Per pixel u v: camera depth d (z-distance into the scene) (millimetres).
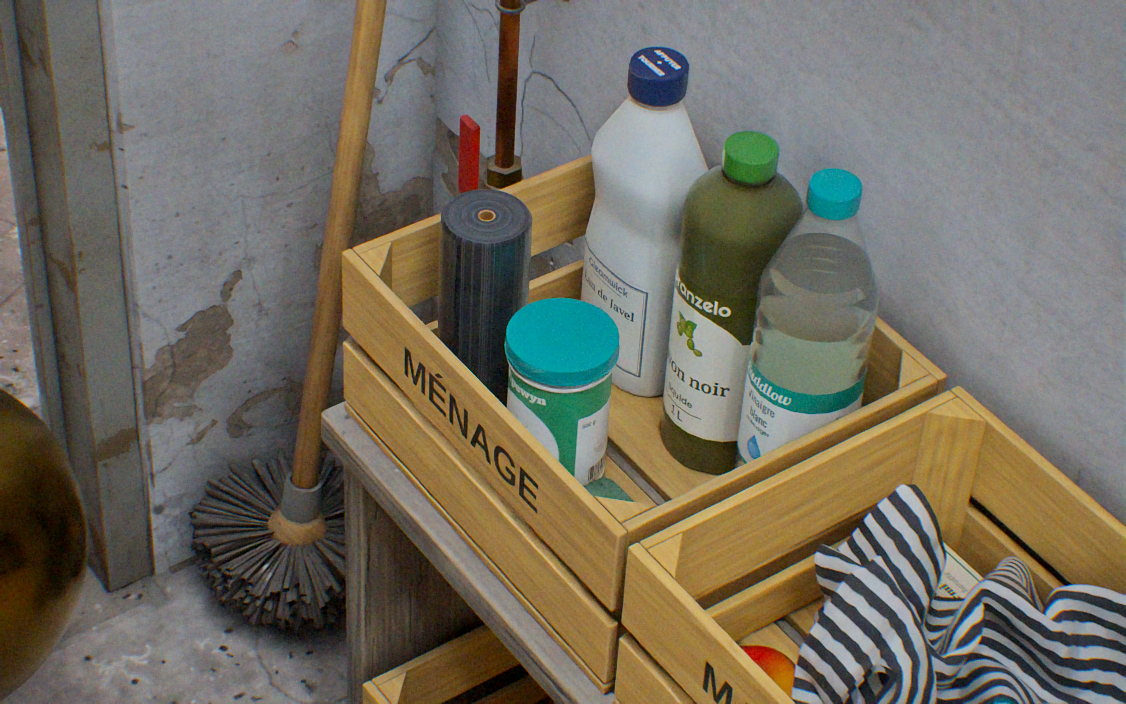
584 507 1501
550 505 1540
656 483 1715
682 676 1474
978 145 1517
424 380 1630
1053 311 1515
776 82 1672
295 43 1976
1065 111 1438
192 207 2014
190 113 1953
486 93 2025
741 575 1594
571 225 1787
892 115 1578
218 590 2147
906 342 1624
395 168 2131
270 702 2152
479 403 1573
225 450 2214
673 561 1465
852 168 1635
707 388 1669
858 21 1573
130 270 2020
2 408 1909
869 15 1561
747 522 1523
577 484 1510
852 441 1550
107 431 2112
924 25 1518
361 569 1855
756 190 1581
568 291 1830
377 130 2090
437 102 2108
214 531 2159
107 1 1843
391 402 1690
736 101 1721
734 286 1605
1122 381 1485
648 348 1745
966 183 1540
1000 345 1571
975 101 1504
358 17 1865
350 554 1861
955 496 1618
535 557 1587
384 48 2038
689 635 1447
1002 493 1585
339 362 2236
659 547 1473
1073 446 1547
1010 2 1444
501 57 1858
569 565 1549
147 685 2161
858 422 1568
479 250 1615
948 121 1533
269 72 1977
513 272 1637
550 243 1784
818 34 1613
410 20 2038
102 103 1896
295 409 2239
